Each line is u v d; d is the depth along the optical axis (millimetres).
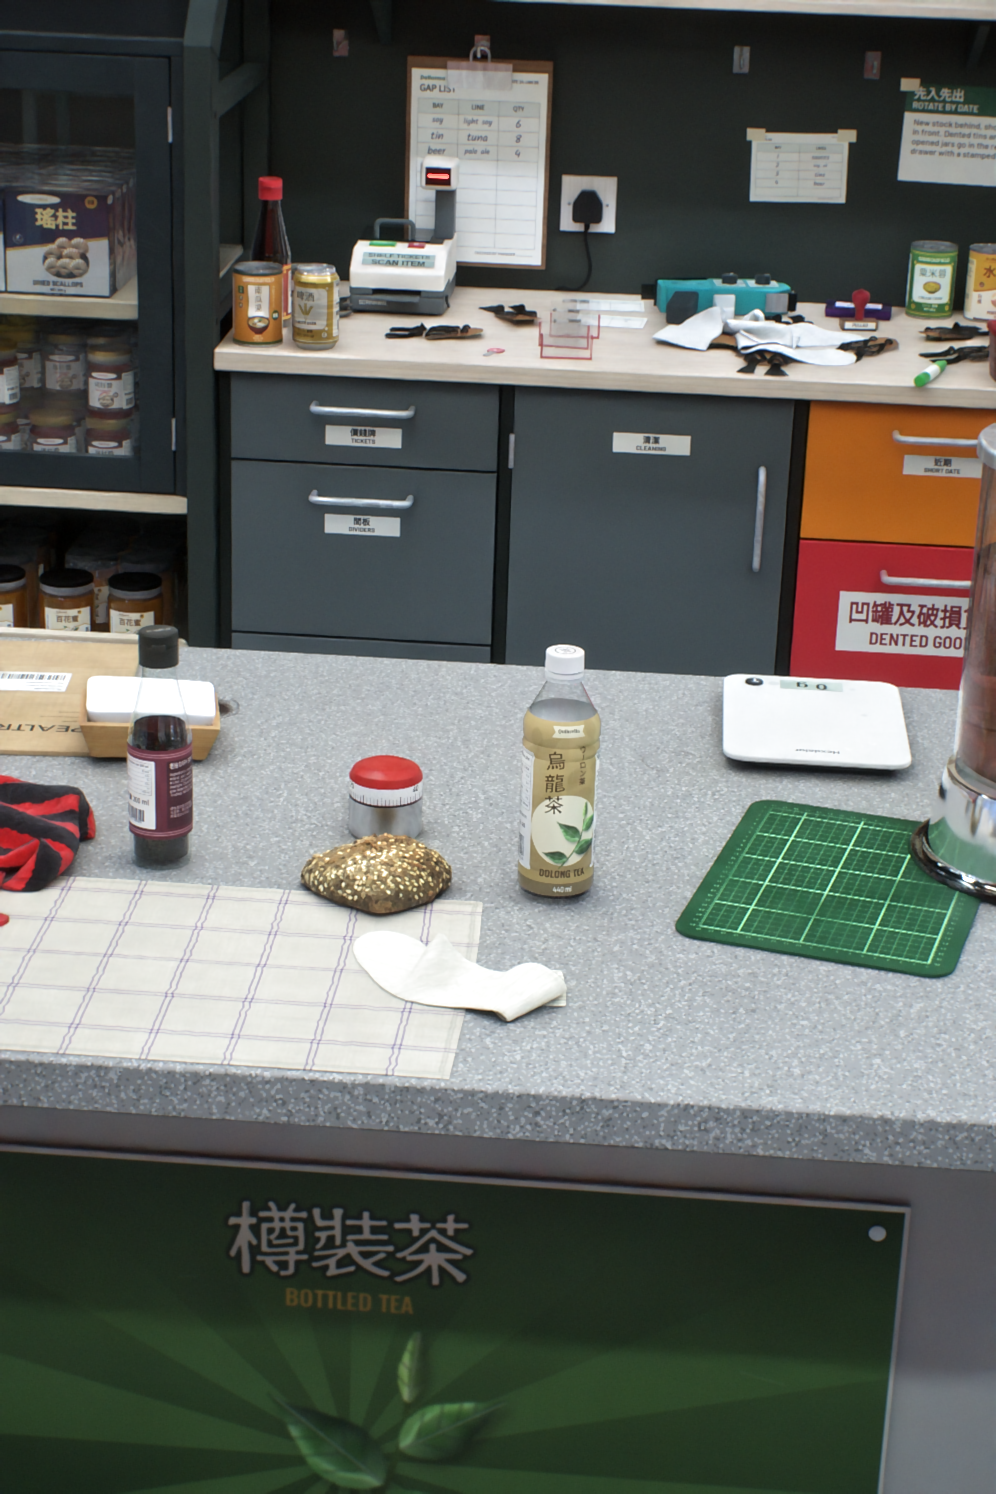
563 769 2110
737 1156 2166
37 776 2373
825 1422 2241
